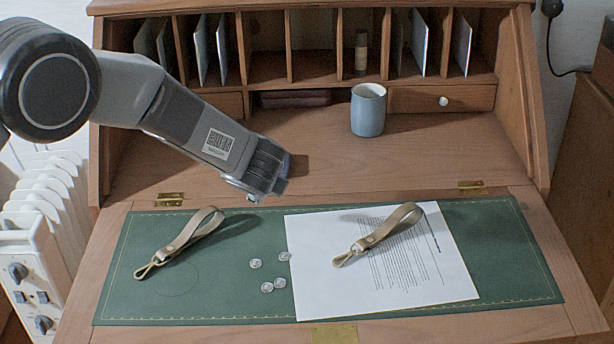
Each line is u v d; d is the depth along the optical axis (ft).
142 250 2.714
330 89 3.790
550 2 3.854
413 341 2.235
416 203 2.962
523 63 3.152
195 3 3.068
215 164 1.770
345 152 3.379
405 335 2.262
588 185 4.130
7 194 4.857
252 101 3.934
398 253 2.658
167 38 3.682
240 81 3.630
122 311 2.392
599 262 3.959
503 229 2.769
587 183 4.145
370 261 2.620
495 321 2.294
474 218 2.847
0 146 1.157
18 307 3.899
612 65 3.659
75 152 4.383
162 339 2.269
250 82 3.614
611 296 3.891
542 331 2.231
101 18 3.094
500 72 3.555
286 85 3.577
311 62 3.841
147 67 1.421
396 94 3.643
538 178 3.025
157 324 2.333
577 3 3.955
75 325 2.323
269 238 2.771
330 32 3.960
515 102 3.323
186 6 3.076
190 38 3.756
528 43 3.097
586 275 4.170
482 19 3.835
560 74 4.320
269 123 3.679
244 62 3.476
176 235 2.801
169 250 2.652
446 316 2.334
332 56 3.917
